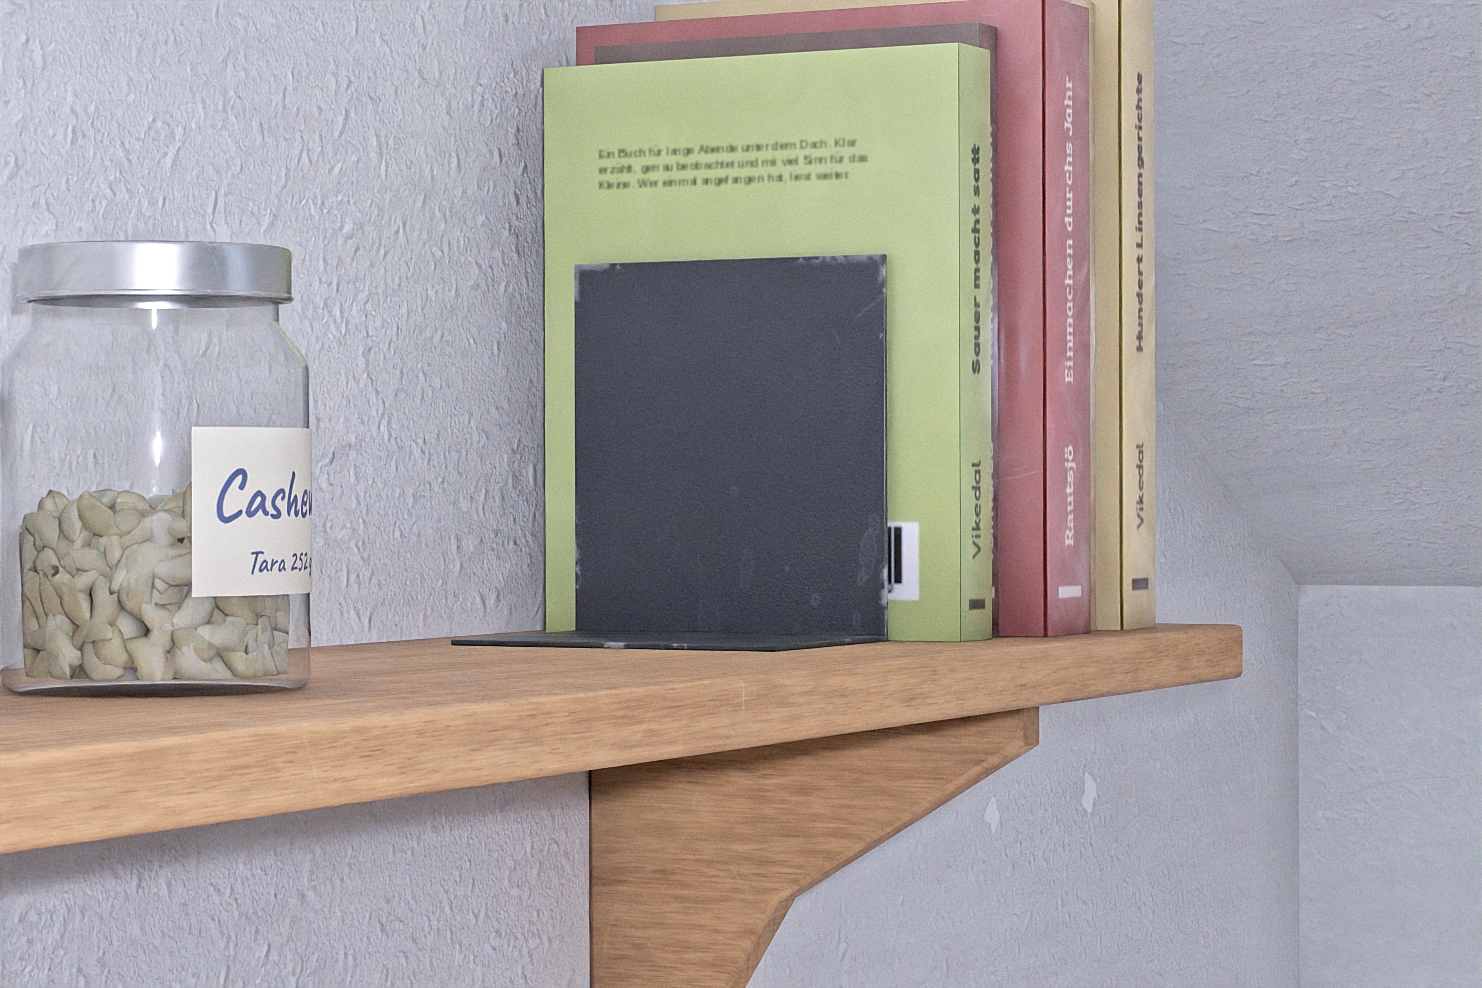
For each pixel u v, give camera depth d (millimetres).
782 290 1279
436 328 1312
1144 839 1918
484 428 1340
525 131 1366
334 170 1255
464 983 1327
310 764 847
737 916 1376
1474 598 2087
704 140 1299
